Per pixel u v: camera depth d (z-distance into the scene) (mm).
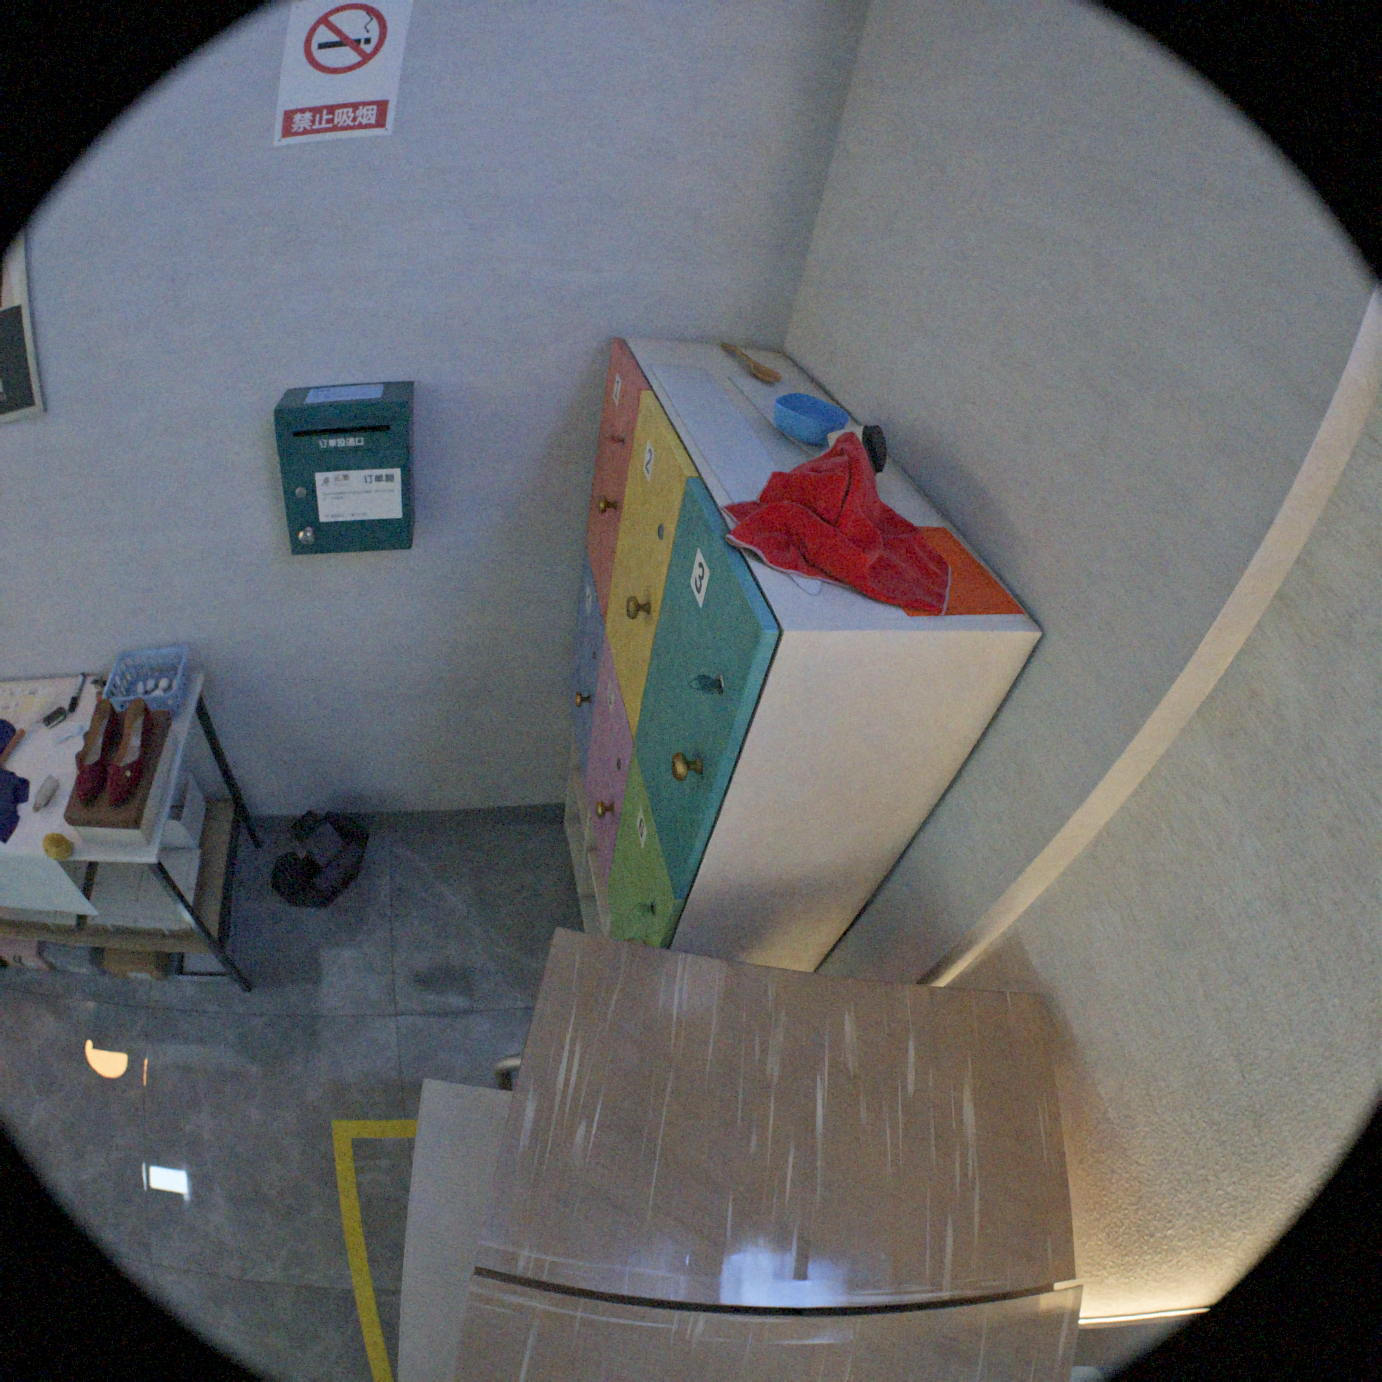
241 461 1221
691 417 974
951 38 663
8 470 989
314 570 1456
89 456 1068
